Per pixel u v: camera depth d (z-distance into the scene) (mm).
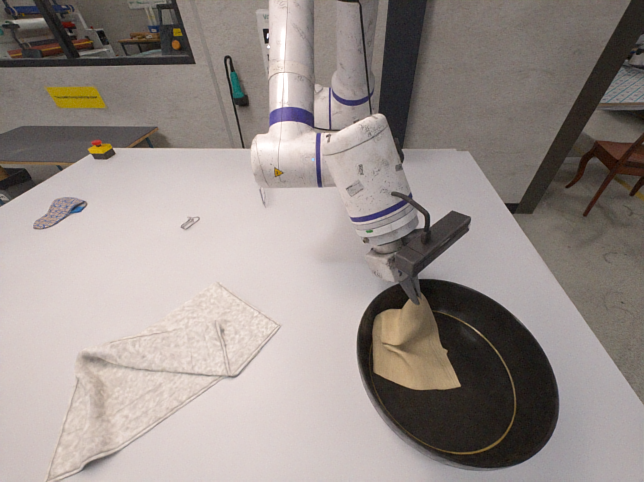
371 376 534
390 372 534
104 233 912
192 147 2262
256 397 519
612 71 1625
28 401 532
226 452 459
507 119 1858
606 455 438
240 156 1315
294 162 471
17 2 4910
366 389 454
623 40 1528
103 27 6107
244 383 539
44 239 901
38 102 2147
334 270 749
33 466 457
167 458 456
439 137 1987
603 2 1436
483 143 1983
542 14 1490
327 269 753
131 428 487
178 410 508
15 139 2014
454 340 582
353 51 807
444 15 1534
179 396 523
